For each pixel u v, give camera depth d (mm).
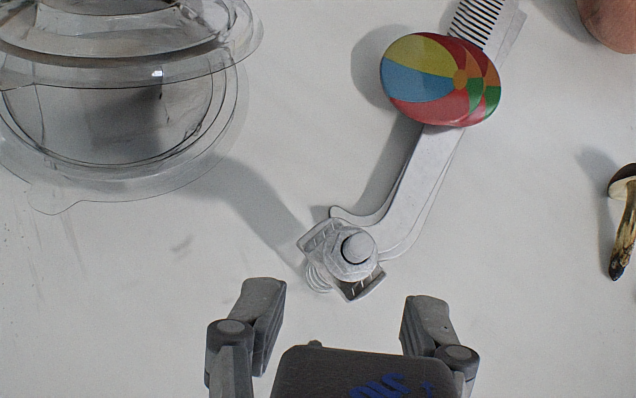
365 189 286
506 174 297
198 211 273
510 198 292
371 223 274
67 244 260
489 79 296
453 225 283
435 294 268
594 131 314
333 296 264
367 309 262
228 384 110
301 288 264
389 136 298
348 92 306
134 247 263
